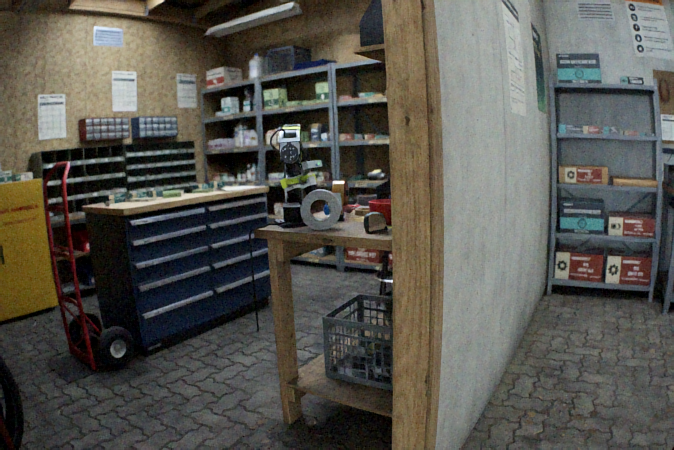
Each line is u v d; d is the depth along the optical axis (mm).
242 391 2175
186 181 4755
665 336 2197
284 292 1802
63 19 3532
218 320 3058
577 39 3198
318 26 4595
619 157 3184
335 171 4233
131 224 2423
